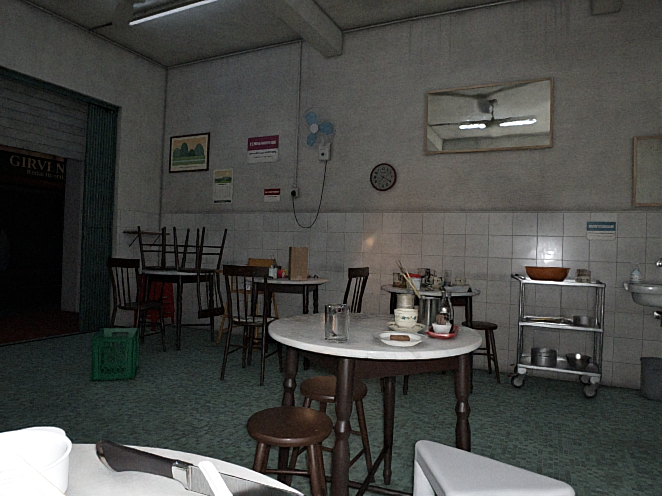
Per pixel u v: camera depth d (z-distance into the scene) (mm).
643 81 3456
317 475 1389
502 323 3888
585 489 1925
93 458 565
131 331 3643
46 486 165
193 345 4521
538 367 3346
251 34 4755
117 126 5173
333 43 4441
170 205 5642
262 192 5029
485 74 3996
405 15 4255
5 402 2702
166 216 5661
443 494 1139
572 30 3687
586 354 3595
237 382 3353
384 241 4381
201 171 5429
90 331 4966
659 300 3078
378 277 4400
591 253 3596
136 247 5390
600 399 3180
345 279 4555
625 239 3492
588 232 3606
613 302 3519
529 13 3838
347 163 4578
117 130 5171
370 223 4448
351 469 2075
